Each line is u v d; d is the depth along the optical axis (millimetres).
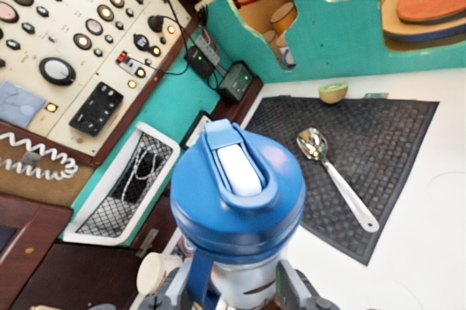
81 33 344
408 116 310
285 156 94
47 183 377
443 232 230
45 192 378
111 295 503
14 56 302
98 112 370
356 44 348
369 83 385
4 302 360
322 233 307
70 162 393
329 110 410
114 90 380
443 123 280
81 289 451
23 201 348
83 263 440
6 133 313
